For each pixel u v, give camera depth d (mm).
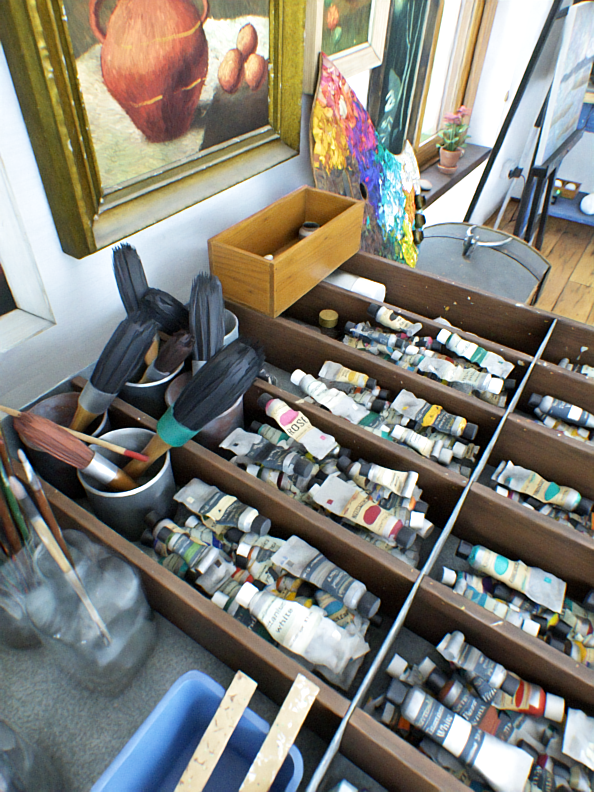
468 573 564
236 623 450
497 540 588
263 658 430
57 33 589
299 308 937
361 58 1170
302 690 378
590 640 517
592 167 2971
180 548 509
